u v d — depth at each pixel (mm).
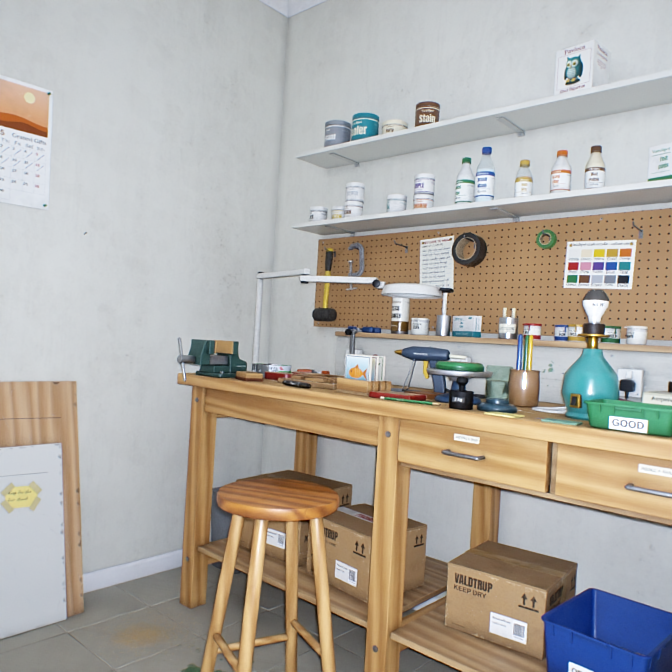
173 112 2550
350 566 1913
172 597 2346
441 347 2152
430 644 1623
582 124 2026
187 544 2281
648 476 1248
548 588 1586
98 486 2377
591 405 1296
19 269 2126
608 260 1925
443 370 1657
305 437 2677
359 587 1881
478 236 2183
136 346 2471
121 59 2370
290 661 1722
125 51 2381
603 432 1259
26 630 2016
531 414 1503
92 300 2326
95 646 1953
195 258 2662
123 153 2393
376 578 1698
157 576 2539
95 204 2318
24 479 2082
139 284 2469
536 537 2074
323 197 2794
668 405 1319
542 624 1575
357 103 2680
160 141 2511
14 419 2103
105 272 2360
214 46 2687
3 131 2067
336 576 1958
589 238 1969
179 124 2574
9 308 2108
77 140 2257
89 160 2294
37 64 2141
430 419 1536
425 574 2119
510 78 2204
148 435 2529
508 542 2139
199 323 2692
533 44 2151
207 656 1604
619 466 1285
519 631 1609
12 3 2072
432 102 2264
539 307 2070
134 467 2488
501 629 1637
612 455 1296
